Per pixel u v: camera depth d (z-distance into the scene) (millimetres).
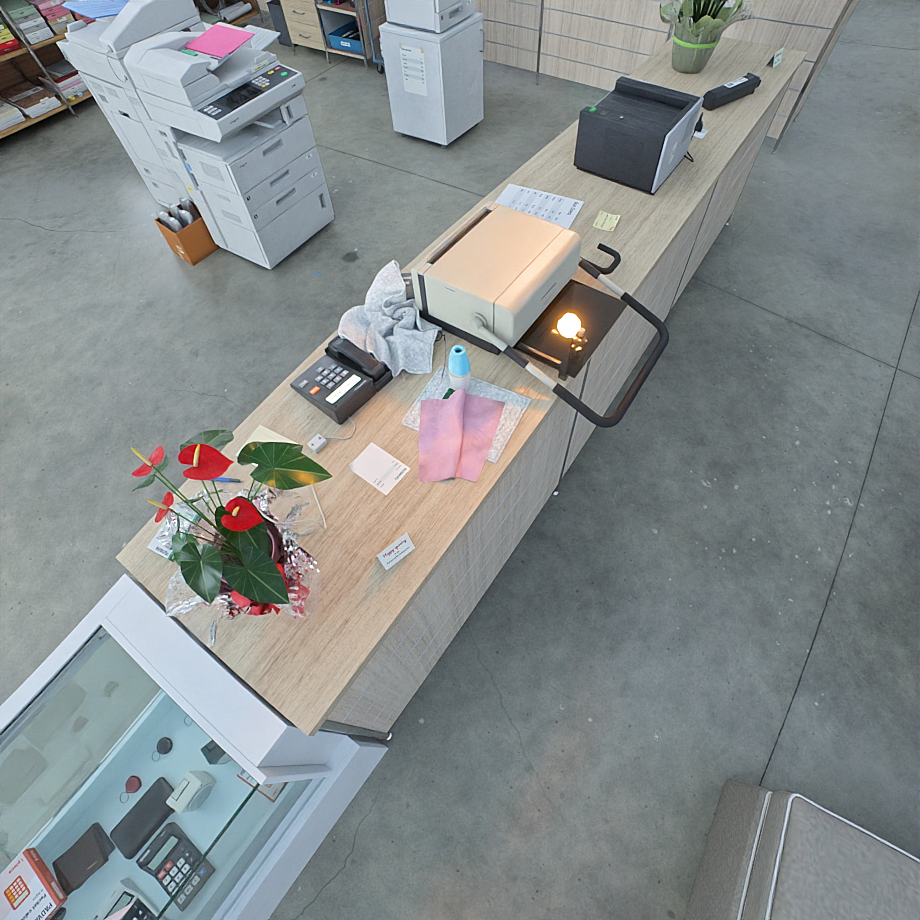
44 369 2809
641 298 1757
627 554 2125
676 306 2795
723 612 1987
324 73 4523
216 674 1038
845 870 1209
